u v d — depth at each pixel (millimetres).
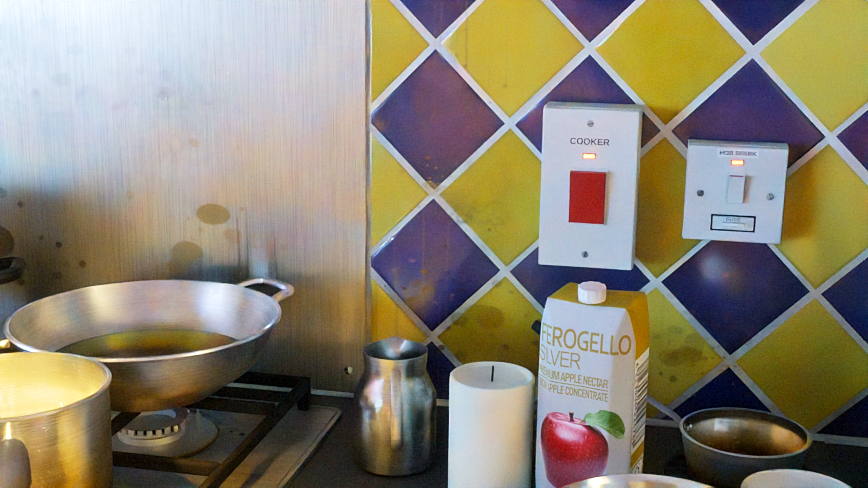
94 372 902
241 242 1195
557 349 888
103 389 843
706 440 1033
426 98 1121
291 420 1131
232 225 1193
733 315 1105
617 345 869
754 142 1060
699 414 1027
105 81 1187
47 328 1102
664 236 1102
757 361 1110
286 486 997
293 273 1190
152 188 1203
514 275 1142
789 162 1061
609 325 869
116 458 971
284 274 1193
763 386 1114
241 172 1177
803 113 1050
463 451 922
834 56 1032
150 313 1170
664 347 1126
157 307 1172
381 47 1120
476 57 1102
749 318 1102
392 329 1183
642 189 1096
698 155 1044
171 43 1162
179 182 1195
